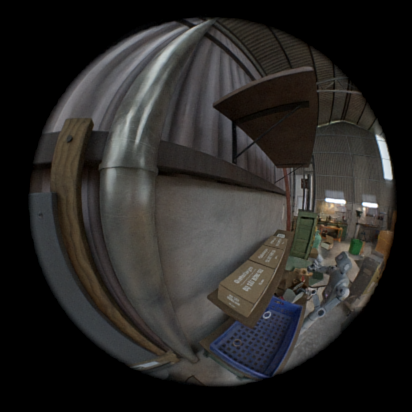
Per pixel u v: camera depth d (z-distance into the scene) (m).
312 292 0.389
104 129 0.117
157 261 0.154
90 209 0.123
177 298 0.278
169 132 0.254
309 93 0.102
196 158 0.245
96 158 0.097
